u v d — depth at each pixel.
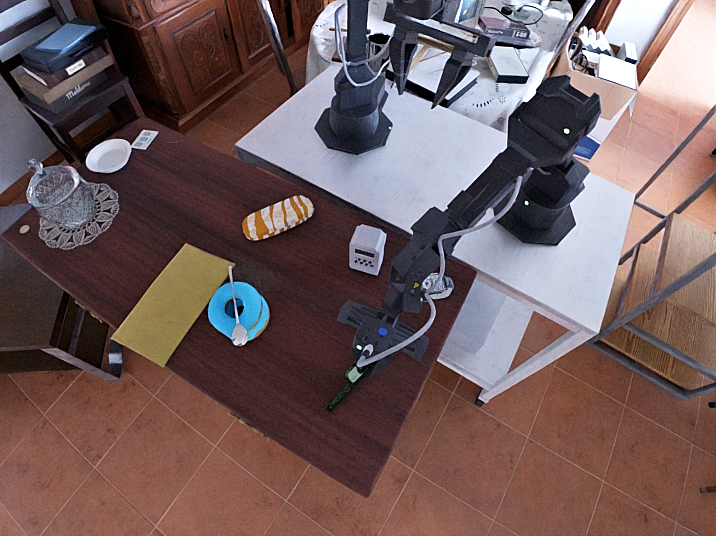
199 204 0.840
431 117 1.069
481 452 1.370
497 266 0.823
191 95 2.076
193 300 0.718
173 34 1.780
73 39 1.428
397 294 0.568
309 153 0.977
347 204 0.910
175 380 1.461
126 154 0.882
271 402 0.632
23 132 1.782
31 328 1.087
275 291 0.737
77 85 1.546
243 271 0.757
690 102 2.610
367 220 0.832
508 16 1.557
